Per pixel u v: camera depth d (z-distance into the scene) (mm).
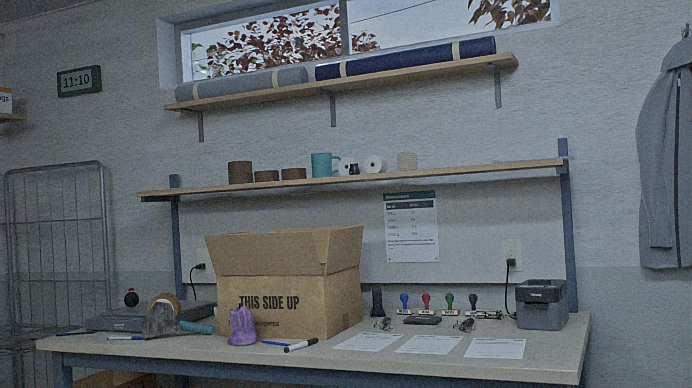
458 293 2308
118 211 3005
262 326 1977
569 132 2138
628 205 2063
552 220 2117
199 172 2799
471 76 2278
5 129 3309
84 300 3106
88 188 2958
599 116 2097
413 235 2323
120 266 3003
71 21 3121
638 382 2057
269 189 2646
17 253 3307
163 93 2880
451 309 2162
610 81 2082
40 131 3223
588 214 2115
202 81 2786
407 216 2332
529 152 2194
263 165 2657
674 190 1951
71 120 3129
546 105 2169
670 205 1960
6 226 3189
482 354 1604
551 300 1829
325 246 2252
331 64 2398
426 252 2302
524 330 1859
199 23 2942
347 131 2490
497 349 1646
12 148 3314
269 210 2589
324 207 2481
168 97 2868
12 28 3303
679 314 2004
